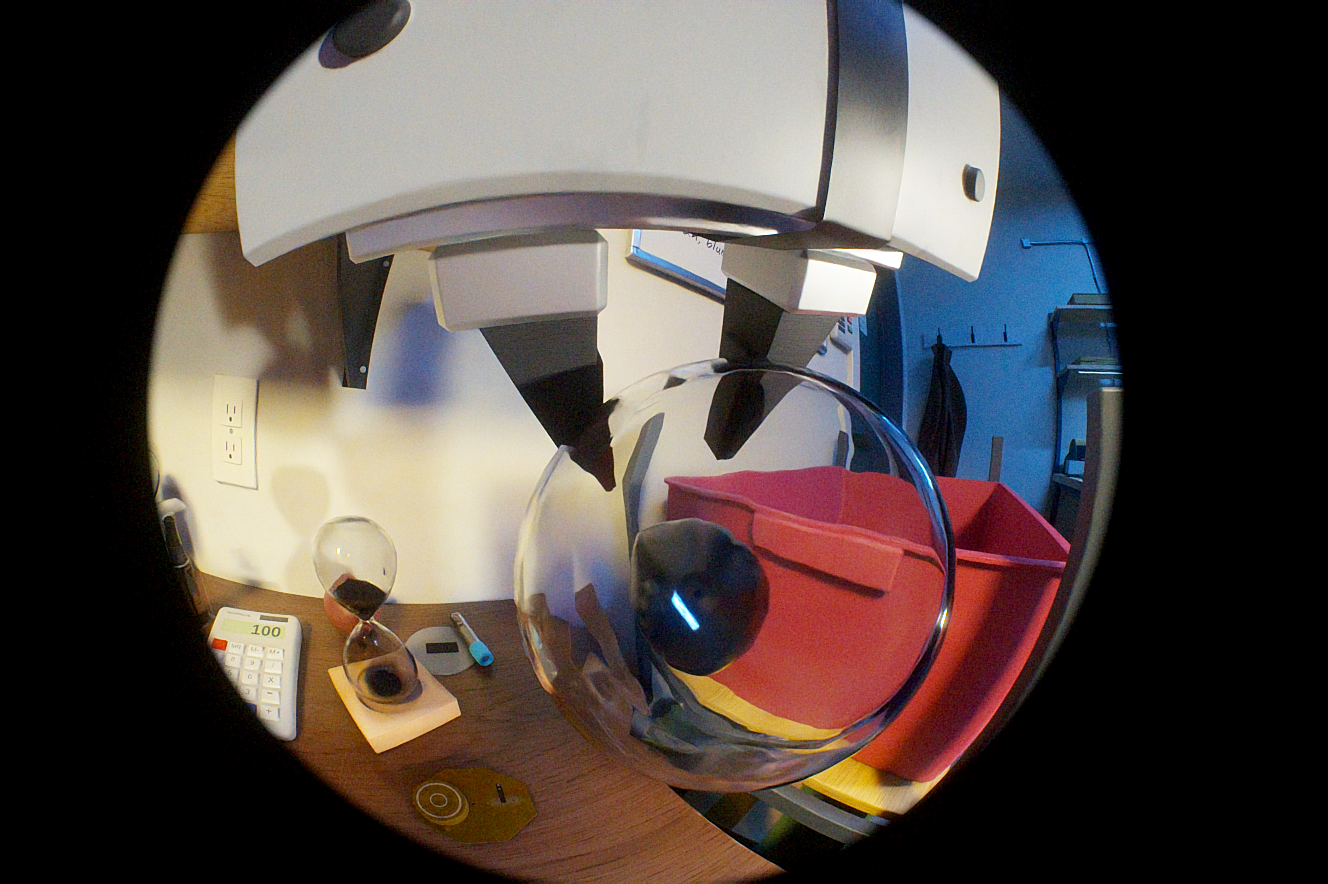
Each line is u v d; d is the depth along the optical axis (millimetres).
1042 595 68
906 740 108
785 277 51
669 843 66
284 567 192
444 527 312
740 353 68
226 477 152
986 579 112
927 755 82
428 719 126
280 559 190
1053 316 689
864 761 127
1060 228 535
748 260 60
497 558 346
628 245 430
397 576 275
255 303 174
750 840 190
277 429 202
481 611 305
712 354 538
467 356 327
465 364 326
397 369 284
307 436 225
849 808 216
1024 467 916
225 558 137
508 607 327
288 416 211
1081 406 586
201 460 130
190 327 112
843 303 54
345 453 251
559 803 93
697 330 518
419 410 299
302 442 221
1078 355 595
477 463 336
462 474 326
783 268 51
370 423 268
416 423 297
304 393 222
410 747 101
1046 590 67
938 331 1401
